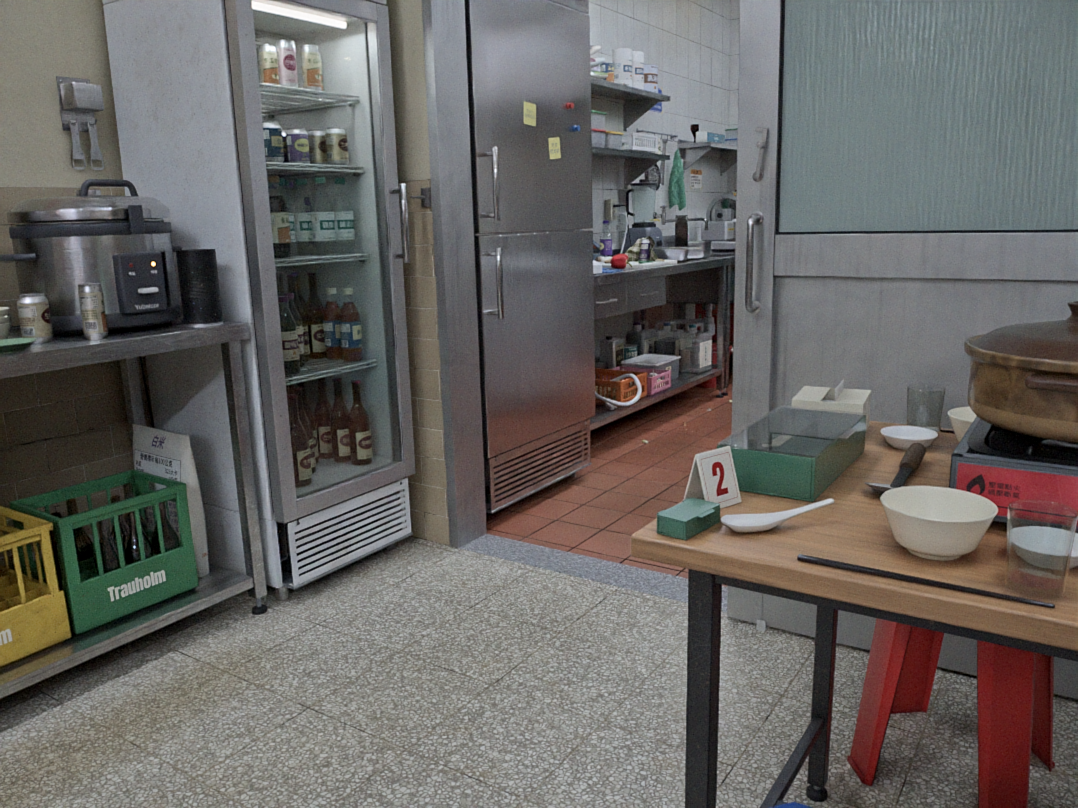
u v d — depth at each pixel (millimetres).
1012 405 957
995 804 1507
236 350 2309
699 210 6187
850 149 1949
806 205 2029
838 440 1157
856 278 2002
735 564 921
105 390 2605
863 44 1889
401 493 2844
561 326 3340
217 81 2210
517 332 3093
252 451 2435
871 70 1891
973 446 1000
